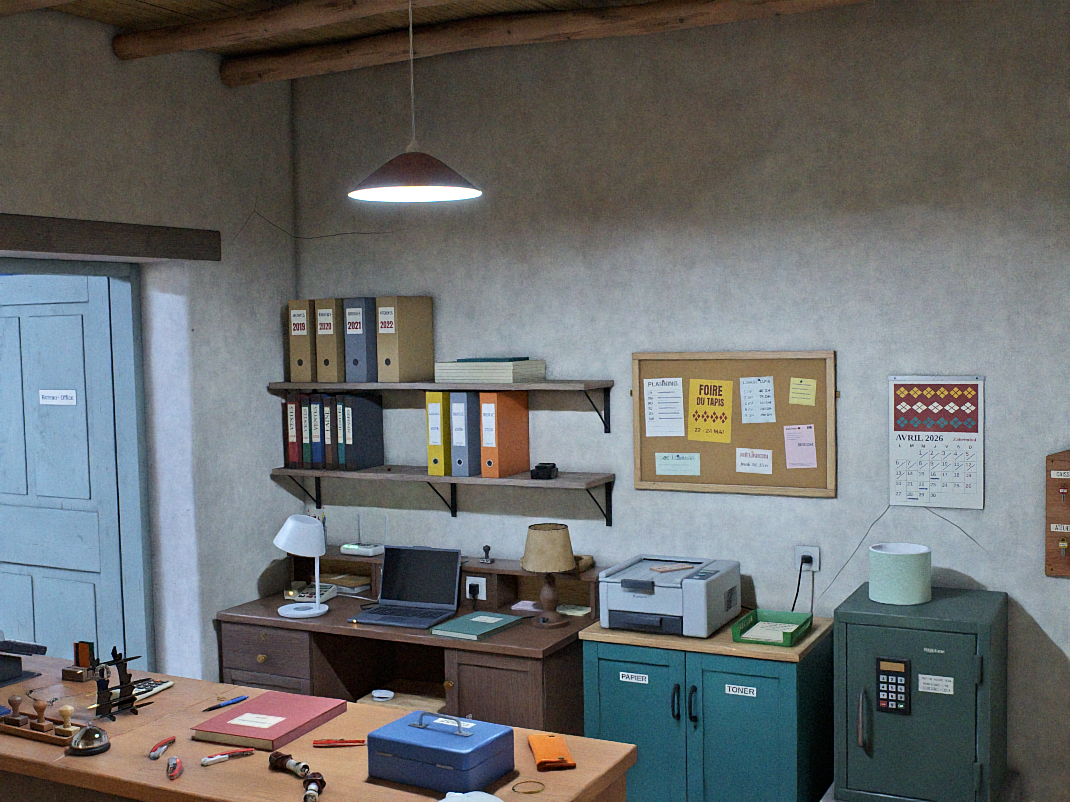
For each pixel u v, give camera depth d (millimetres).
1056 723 3908
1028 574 3919
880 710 3687
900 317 4050
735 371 4309
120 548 4812
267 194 5000
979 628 3547
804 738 3865
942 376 3993
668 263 4412
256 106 4933
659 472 4464
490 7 4153
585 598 4626
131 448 4710
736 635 3915
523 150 4648
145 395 4726
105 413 4796
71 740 2709
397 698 4525
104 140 4224
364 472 4764
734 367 4310
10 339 5055
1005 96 3857
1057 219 3811
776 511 4288
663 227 4412
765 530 4311
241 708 2863
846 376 4144
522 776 2465
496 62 4676
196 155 4628
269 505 5028
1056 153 3800
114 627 4851
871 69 4041
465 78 4743
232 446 4825
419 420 4943
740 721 3876
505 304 4729
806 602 4260
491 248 4740
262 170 4971
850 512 4170
